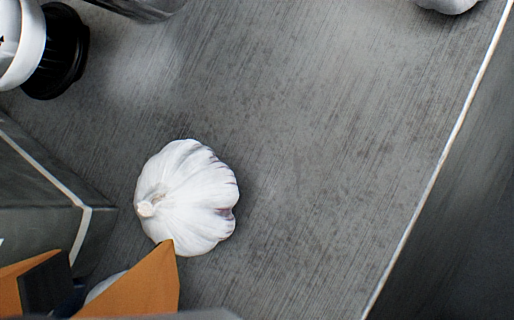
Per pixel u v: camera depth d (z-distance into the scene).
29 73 0.350
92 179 0.355
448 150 0.271
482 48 0.276
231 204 0.288
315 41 0.314
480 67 0.274
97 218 0.323
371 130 0.289
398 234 0.270
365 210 0.280
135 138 0.348
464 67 0.277
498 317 0.995
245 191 0.309
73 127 0.371
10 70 0.335
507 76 0.489
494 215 1.052
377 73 0.295
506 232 1.034
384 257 0.269
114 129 0.357
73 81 0.379
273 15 0.329
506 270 1.015
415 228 0.274
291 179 0.300
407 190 0.274
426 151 0.275
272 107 0.315
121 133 0.353
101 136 0.360
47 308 0.135
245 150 0.315
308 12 0.320
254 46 0.329
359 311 0.267
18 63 0.337
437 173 0.270
